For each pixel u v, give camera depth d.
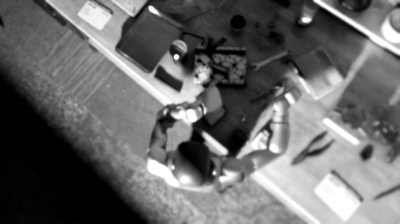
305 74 1.673
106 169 2.526
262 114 1.692
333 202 1.518
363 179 1.540
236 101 1.728
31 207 2.481
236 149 1.646
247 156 1.429
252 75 1.766
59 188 2.510
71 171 2.545
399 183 1.517
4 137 2.687
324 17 1.836
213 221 2.330
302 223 2.269
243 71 1.764
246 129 1.601
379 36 1.450
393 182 1.521
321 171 1.572
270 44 1.814
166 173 1.439
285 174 1.584
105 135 2.616
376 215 1.482
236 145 1.578
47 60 2.885
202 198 2.390
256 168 1.412
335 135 1.621
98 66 2.820
